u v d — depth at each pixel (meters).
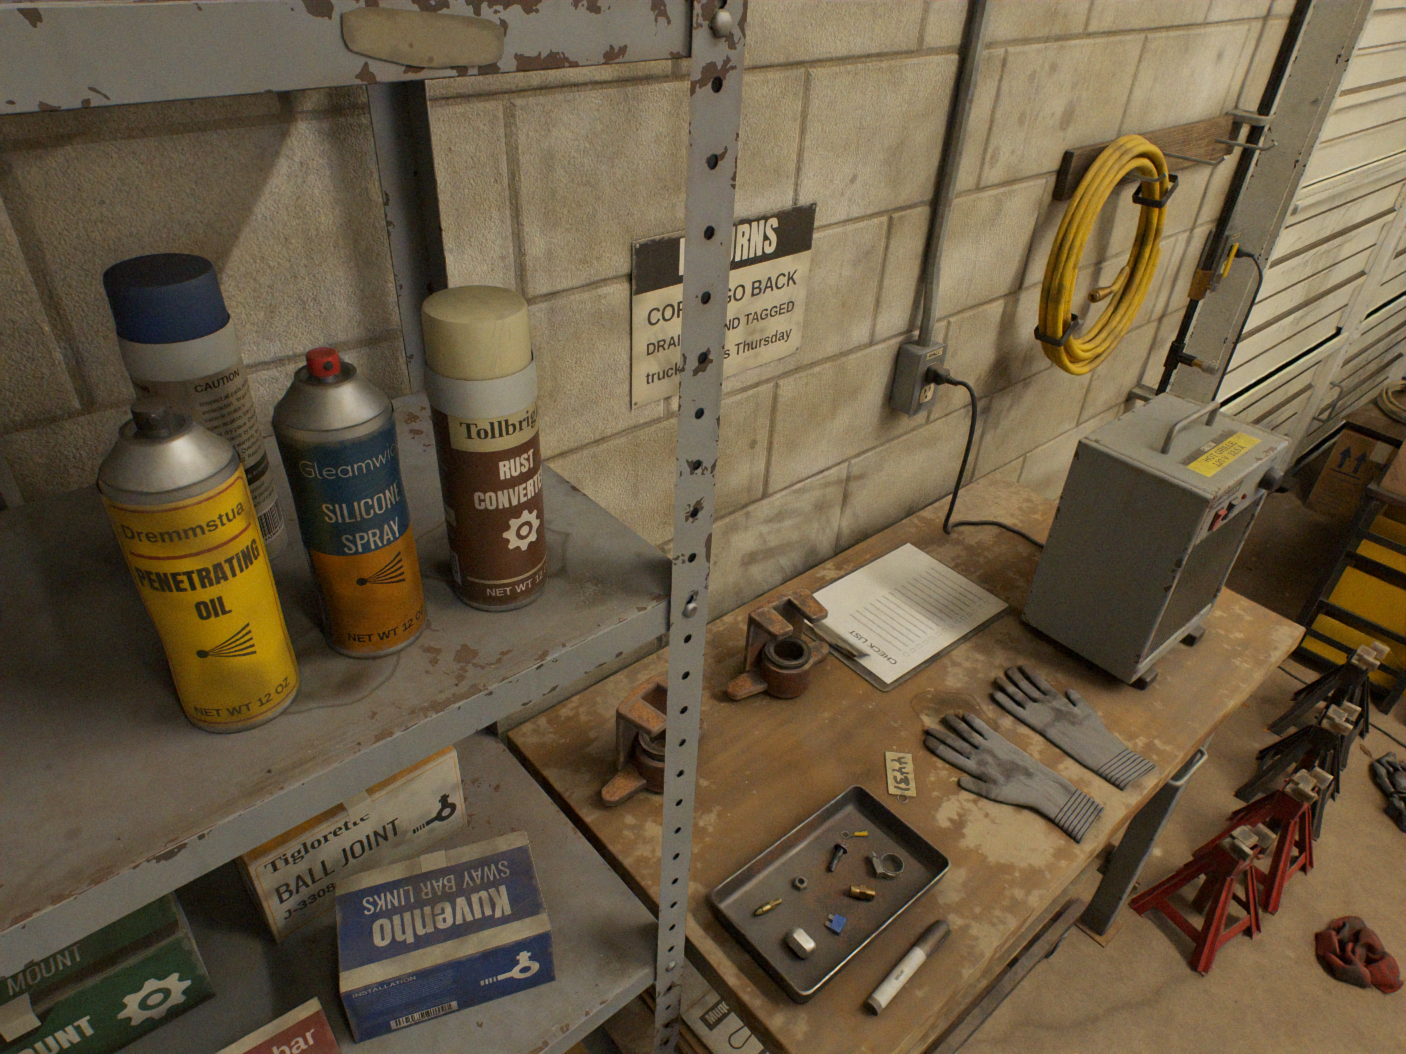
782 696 1.299
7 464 0.722
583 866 1.030
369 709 0.564
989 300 1.608
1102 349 1.762
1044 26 1.351
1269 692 2.618
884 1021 0.945
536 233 0.953
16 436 0.731
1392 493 2.370
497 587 0.629
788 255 1.215
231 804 0.501
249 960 0.924
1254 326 2.589
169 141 0.706
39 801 0.499
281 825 0.522
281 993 0.899
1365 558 2.482
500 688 0.590
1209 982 1.905
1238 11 1.711
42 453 0.748
